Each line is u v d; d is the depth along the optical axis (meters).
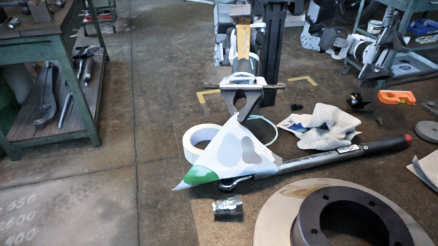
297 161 0.604
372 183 0.590
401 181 0.593
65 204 1.616
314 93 2.506
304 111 0.795
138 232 1.472
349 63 2.714
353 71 2.817
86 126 1.875
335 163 0.637
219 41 0.827
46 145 2.015
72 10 1.773
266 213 0.521
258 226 0.500
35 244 1.428
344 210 0.540
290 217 0.514
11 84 2.311
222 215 0.521
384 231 0.484
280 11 0.849
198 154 0.610
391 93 0.832
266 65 0.972
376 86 2.374
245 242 0.492
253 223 0.521
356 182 0.593
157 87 2.627
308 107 0.810
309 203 0.470
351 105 0.802
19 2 1.453
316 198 0.478
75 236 1.459
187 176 0.544
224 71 2.856
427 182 0.589
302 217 0.450
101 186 1.715
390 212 0.455
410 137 0.661
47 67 2.528
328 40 0.869
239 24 0.585
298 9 0.819
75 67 2.621
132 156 1.915
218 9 0.795
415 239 0.477
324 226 0.514
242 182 0.597
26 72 2.480
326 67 2.893
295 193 0.555
